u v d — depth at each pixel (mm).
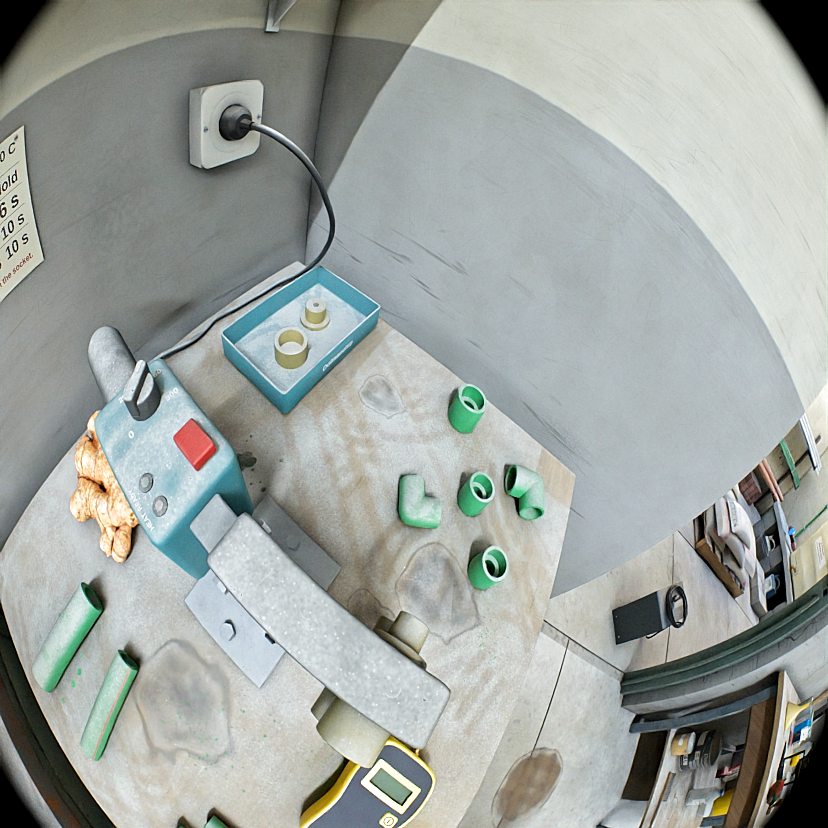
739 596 1429
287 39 239
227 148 256
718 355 248
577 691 941
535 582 329
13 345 125
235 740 173
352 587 281
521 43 205
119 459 126
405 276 472
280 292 418
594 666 1011
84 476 213
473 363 491
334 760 190
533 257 351
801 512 1431
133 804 83
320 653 109
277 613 112
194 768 142
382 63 290
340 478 337
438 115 307
